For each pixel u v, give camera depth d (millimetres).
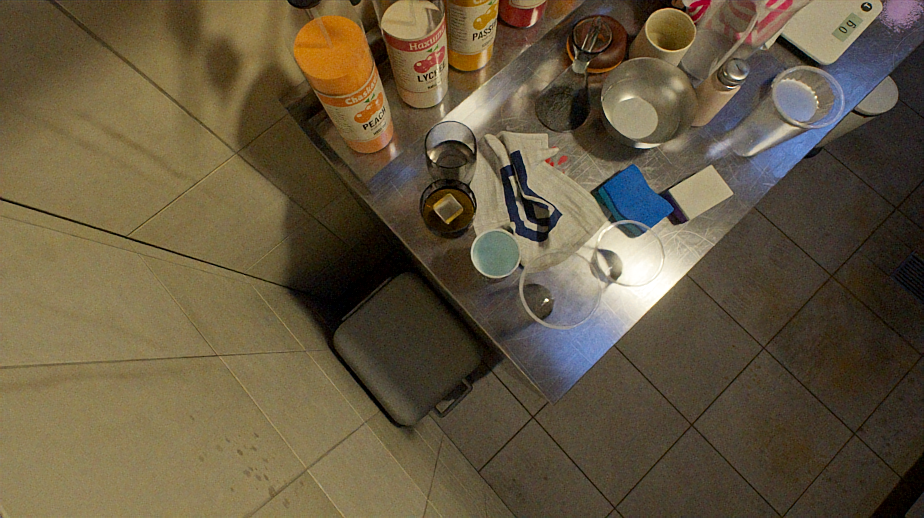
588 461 1349
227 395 487
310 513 451
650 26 651
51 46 355
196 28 426
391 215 629
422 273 904
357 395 894
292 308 977
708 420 1375
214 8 423
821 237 1502
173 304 541
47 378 312
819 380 1402
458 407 1383
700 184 609
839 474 1343
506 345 590
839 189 1539
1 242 377
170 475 337
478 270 525
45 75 367
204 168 574
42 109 385
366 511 555
